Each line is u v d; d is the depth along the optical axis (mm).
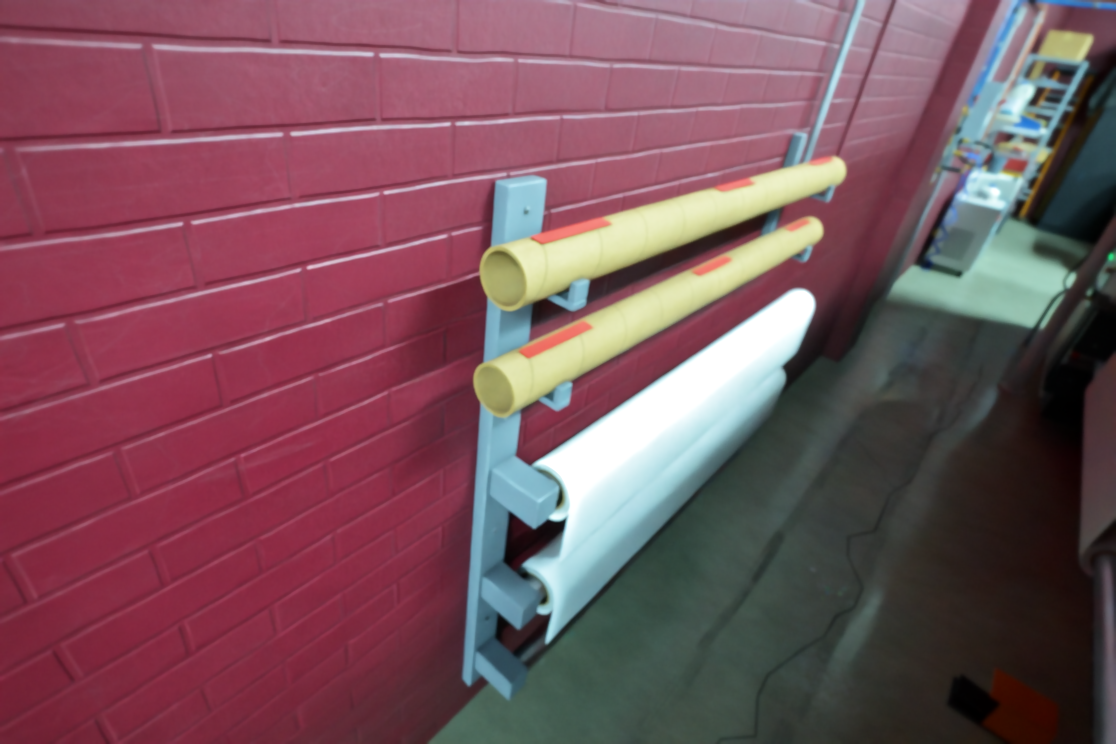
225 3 485
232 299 598
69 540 577
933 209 4822
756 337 1686
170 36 466
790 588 2057
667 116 1082
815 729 1644
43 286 473
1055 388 2969
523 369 853
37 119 427
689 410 1410
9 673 588
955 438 3017
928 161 2933
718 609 1945
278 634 874
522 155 832
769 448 2745
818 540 2274
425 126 687
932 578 2179
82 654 641
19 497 526
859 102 1922
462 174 762
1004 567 2273
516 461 1107
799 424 2949
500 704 1596
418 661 1259
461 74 694
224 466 676
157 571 668
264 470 723
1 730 607
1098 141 6728
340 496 848
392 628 1117
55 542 567
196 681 788
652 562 2080
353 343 744
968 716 1722
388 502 940
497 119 767
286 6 520
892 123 2447
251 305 617
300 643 923
